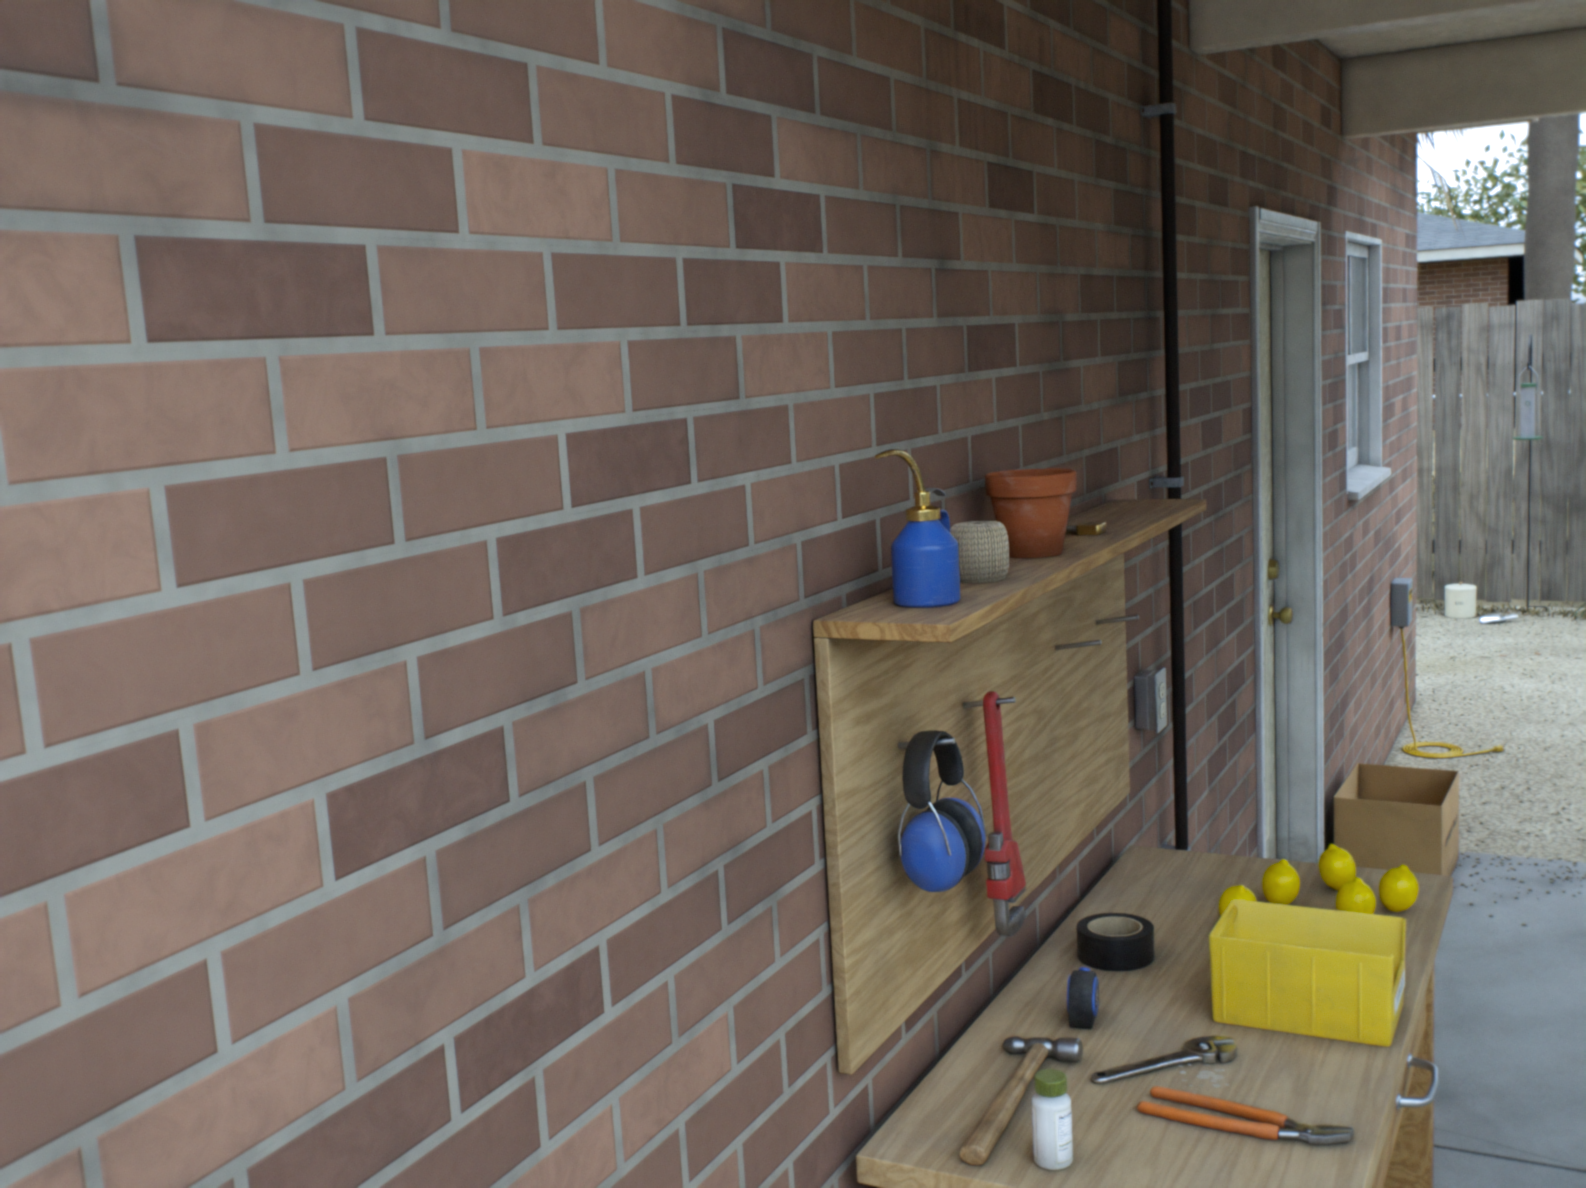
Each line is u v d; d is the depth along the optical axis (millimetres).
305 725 1085
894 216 1948
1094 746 2677
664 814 1500
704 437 1552
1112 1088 1976
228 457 1020
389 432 1153
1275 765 4878
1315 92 4599
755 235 1635
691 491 1532
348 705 1121
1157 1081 1987
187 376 989
